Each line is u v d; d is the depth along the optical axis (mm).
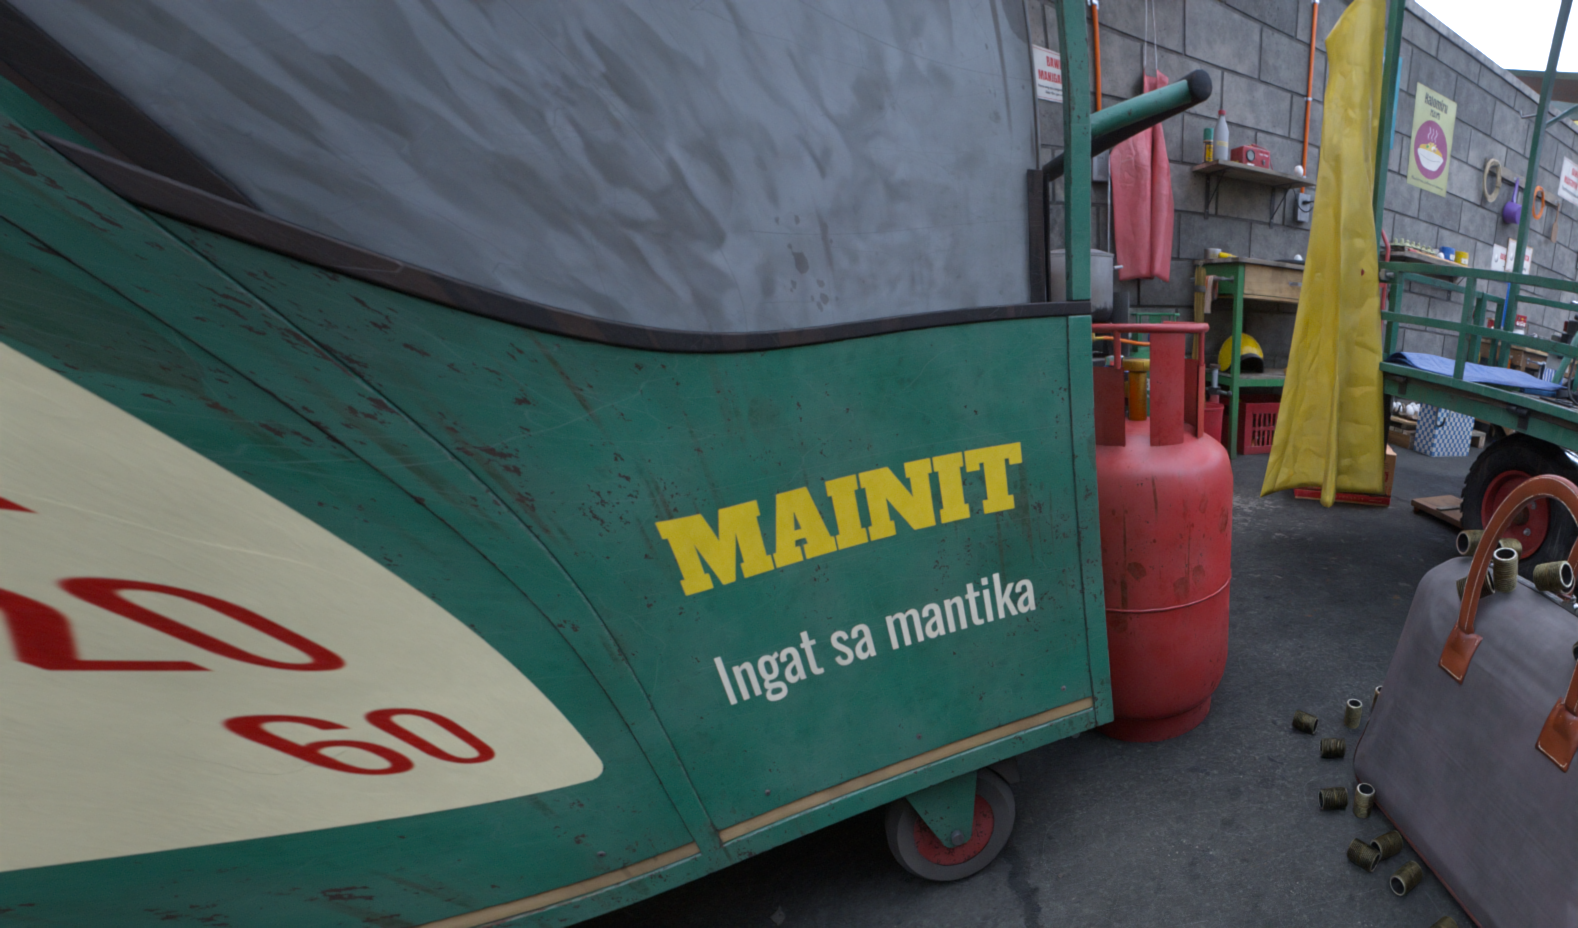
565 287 310
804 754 521
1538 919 654
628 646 378
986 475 516
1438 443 3179
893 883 744
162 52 268
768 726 485
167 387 277
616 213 308
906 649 546
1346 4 2146
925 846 701
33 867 326
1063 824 858
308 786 338
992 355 466
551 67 289
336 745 333
